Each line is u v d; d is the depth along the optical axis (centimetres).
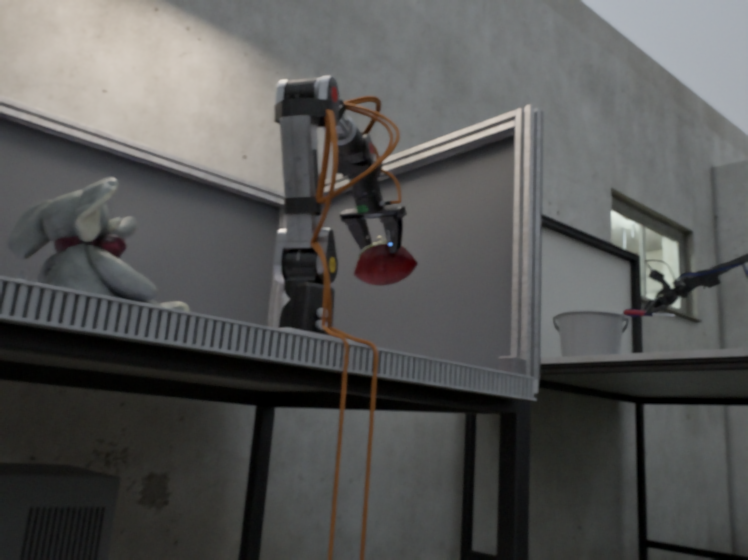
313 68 251.2
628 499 347.6
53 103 187.8
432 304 163.5
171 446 195.7
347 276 190.7
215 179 200.0
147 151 187.5
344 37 263.7
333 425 233.9
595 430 337.1
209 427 204.1
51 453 174.8
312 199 110.0
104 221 102.4
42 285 74.8
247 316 205.2
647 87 429.8
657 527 362.0
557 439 315.8
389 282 145.6
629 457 353.9
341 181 197.6
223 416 207.6
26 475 113.4
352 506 234.2
